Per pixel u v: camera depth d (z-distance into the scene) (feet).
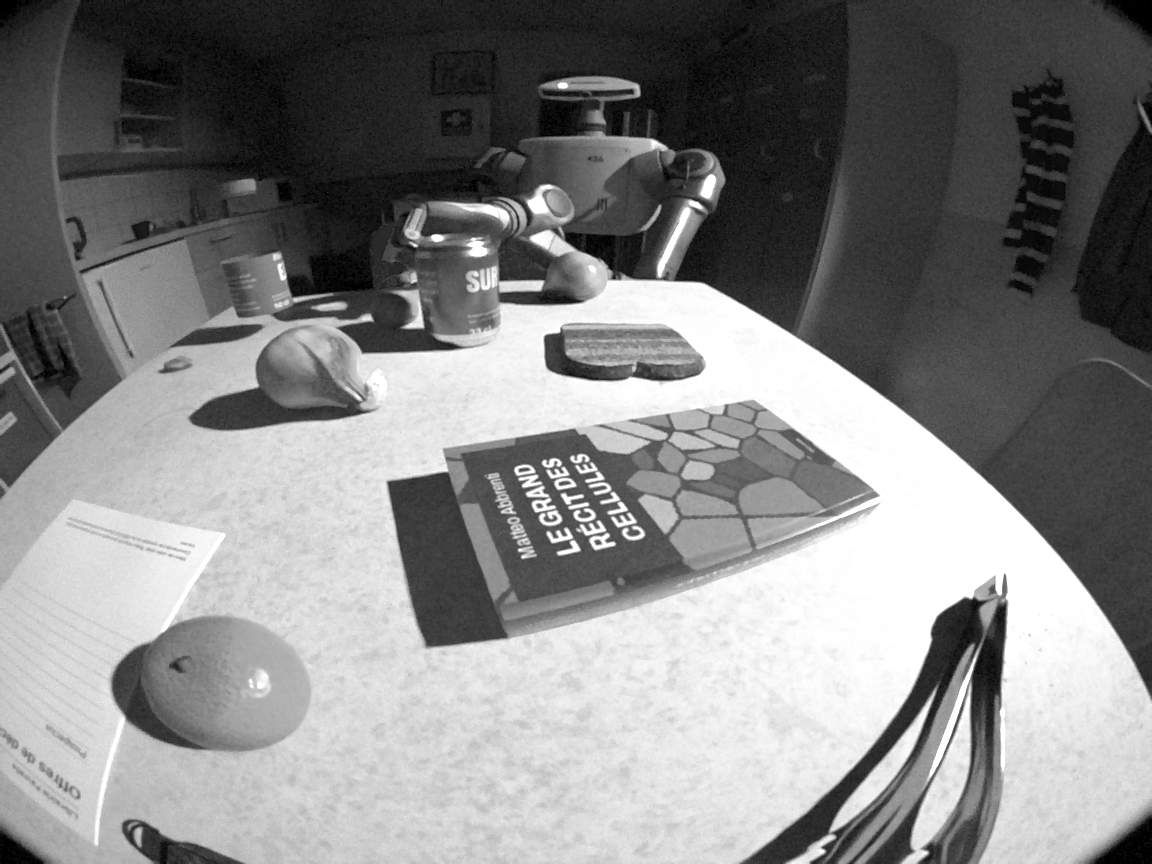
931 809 0.177
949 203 3.100
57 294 2.319
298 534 0.586
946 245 3.378
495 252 1.065
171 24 1.918
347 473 0.720
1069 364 2.302
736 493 0.599
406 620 0.475
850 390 1.054
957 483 0.707
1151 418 0.699
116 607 0.392
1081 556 0.891
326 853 0.169
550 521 0.548
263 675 0.287
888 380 4.762
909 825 0.167
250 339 1.320
